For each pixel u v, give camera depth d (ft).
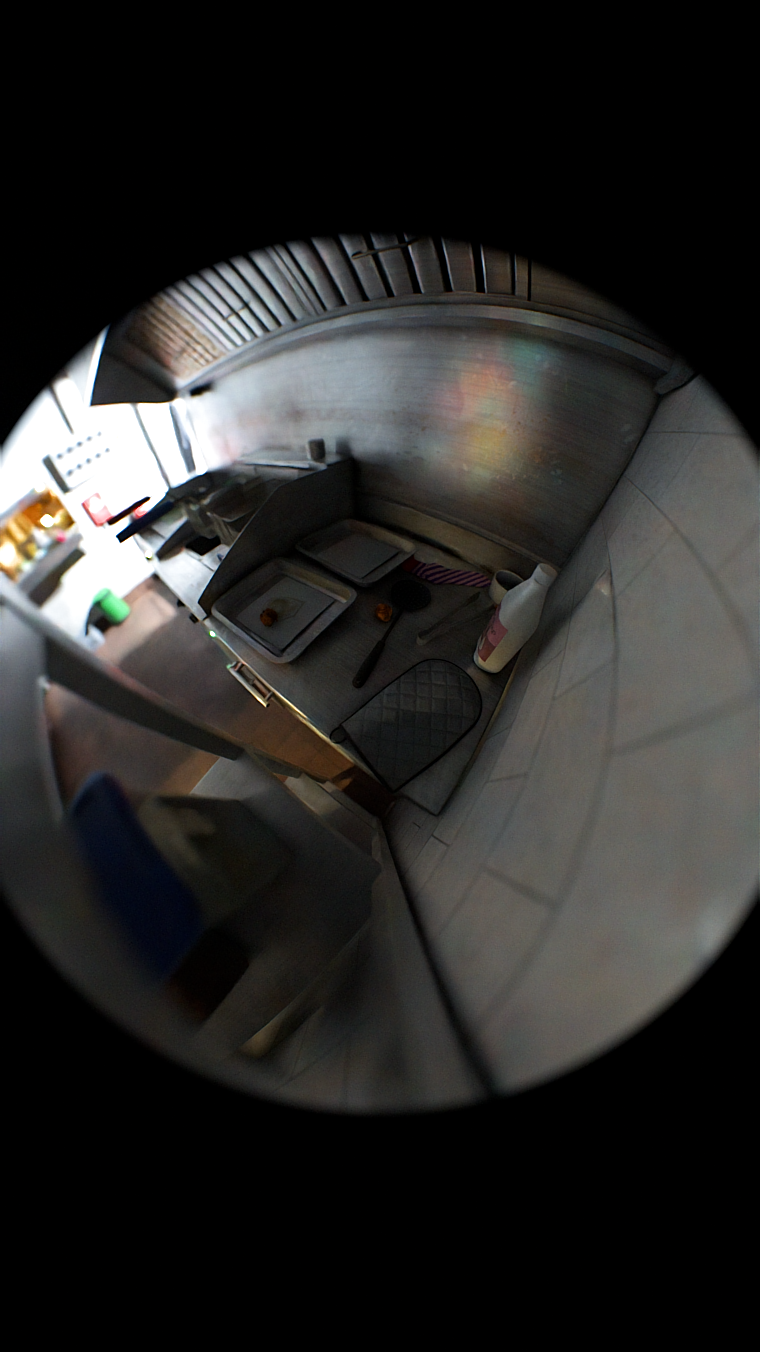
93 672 0.370
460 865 0.648
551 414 0.912
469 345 0.789
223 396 1.938
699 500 0.258
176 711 0.699
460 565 2.226
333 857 0.924
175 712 0.682
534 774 0.629
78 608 4.537
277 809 1.016
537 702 0.938
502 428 1.177
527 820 0.513
